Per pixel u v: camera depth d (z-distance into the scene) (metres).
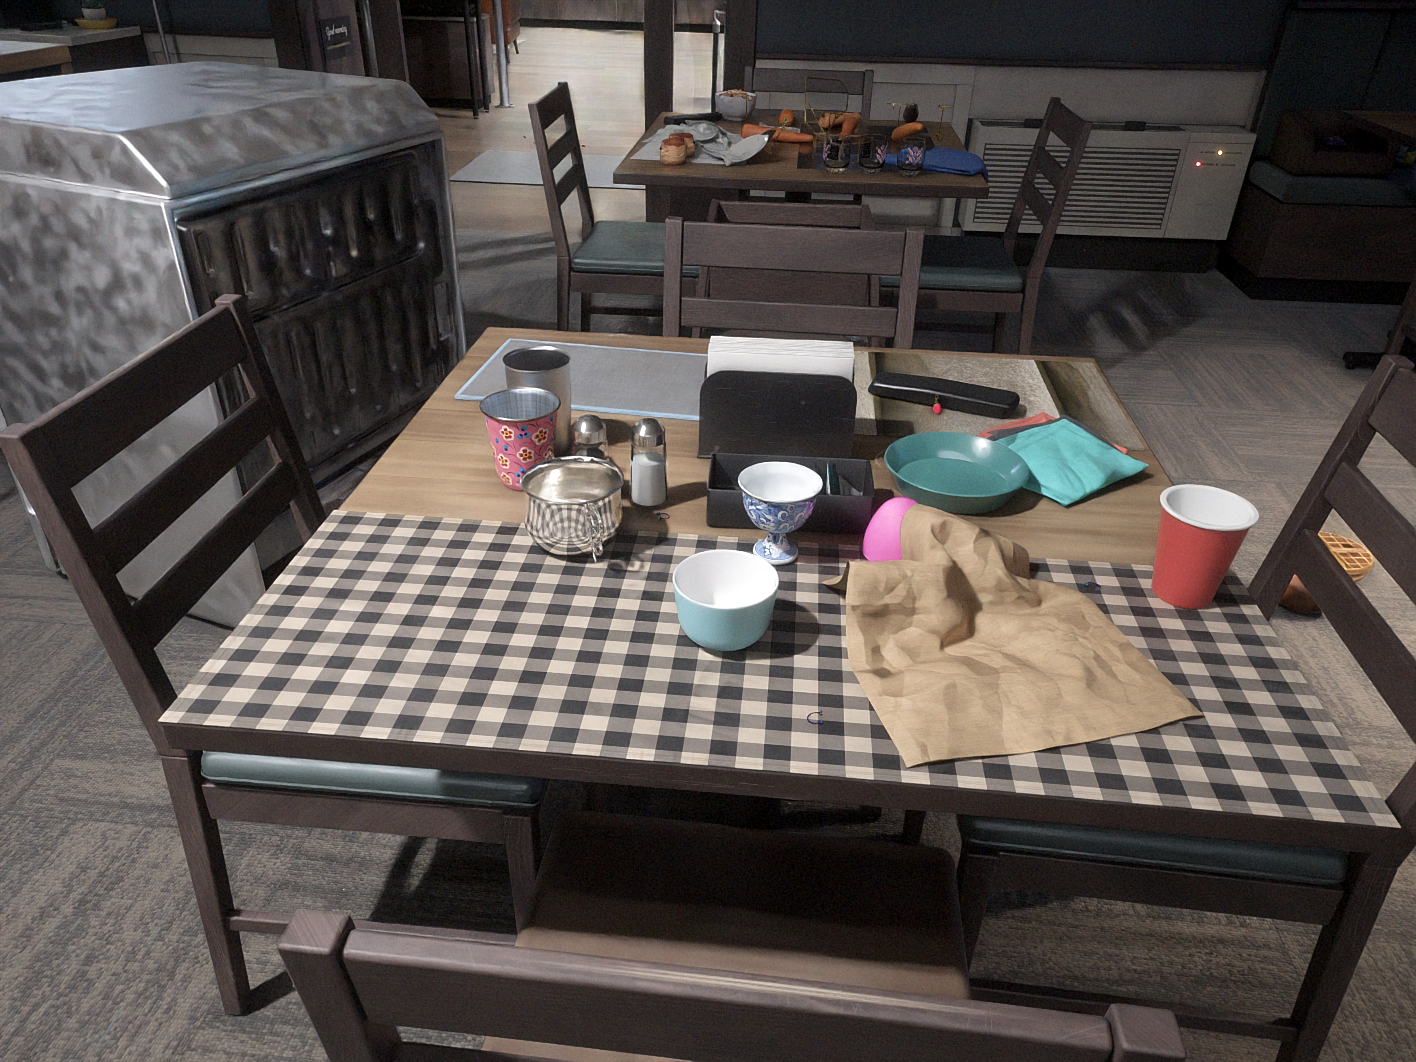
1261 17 4.071
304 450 2.039
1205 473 2.837
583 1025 0.517
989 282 2.787
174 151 1.665
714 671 0.856
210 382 1.251
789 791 0.767
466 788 1.137
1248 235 4.173
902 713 0.809
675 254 1.712
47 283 1.813
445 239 2.340
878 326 1.728
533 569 0.983
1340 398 3.301
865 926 0.979
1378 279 4.033
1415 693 1.048
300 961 0.502
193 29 4.447
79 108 1.780
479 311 3.863
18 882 1.586
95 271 1.753
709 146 2.784
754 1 4.186
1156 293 4.206
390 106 2.099
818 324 1.736
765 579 0.892
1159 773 0.765
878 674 0.846
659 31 4.435
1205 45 4.135
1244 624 0.930
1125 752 0.783
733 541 1.035
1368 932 1.105
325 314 2.012
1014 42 4.190
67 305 1.820
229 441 1.278
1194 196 4.234
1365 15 3.925
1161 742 0.794
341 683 0.833
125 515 1.092
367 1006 0.531
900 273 1.694
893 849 1.060
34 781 1.765
